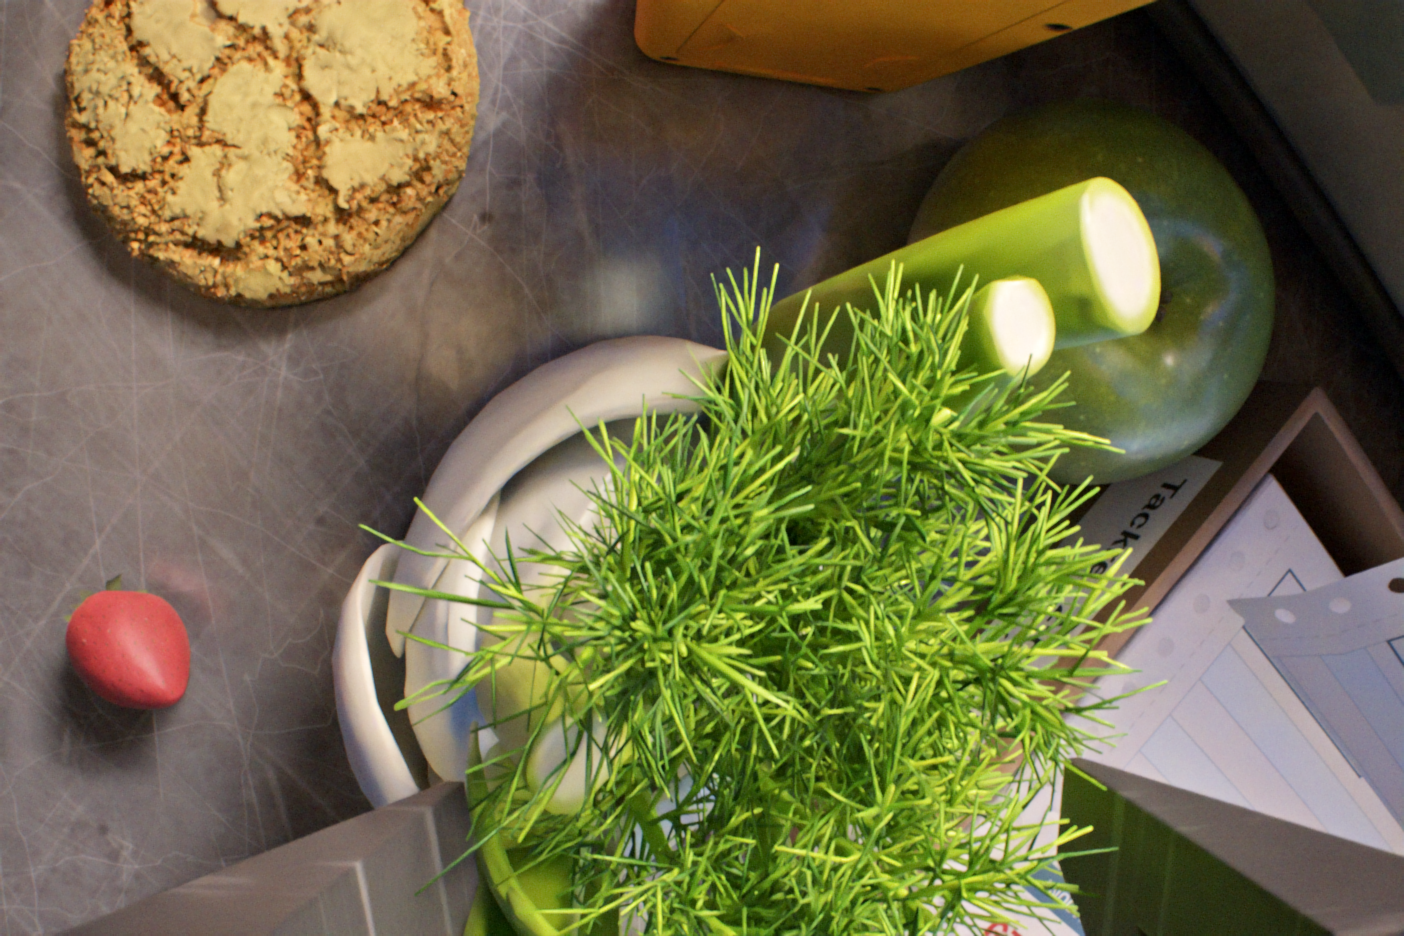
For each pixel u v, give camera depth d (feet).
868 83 0.704
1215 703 0.836
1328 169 0.686
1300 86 0.636
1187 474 0.786
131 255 0.632
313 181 0.618
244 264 0.627
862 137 0.756
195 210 0.600
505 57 0.670
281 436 0.696
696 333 0.762
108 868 0.733
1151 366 0.638
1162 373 0.641
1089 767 0.321
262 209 0.611
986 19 0.533
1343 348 0.928
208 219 0.604
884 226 0.779
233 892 0.229
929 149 0.773
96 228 0.620
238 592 0.714
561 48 0.679
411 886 0.282
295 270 0.637
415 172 0.638
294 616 0.731
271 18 0.577
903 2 0.520
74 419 0.649
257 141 0.597
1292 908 0.211
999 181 0.622
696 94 0.714
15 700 0.682
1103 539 0.813
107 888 0.736
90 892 0.733
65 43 0.579
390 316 0.697
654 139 0.715
